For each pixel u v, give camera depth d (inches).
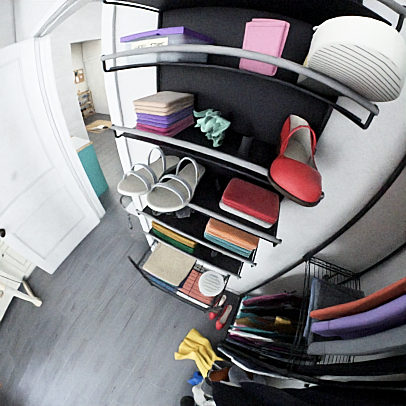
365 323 5.13
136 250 62.78
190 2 6.41
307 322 14.38
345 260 20.58
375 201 11.26
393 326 4.38
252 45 7.31
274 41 5.82
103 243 62.30
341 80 4.00
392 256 13.03
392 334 2.45
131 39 7.01
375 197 11.20
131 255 60.95
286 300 26.81
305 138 11.30
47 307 37.63
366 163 10.88
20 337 21.82
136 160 26.33
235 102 13.49
